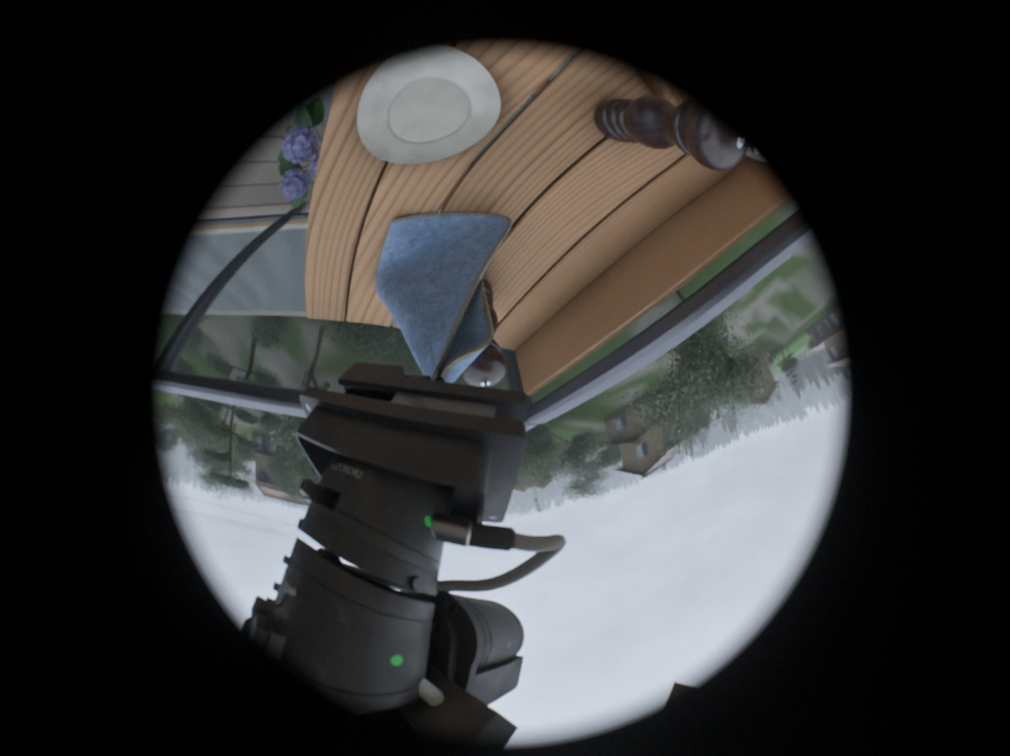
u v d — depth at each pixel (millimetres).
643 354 264
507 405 87
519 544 64
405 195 143
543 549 64
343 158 61
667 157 69
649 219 181
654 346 248
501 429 73
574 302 349
